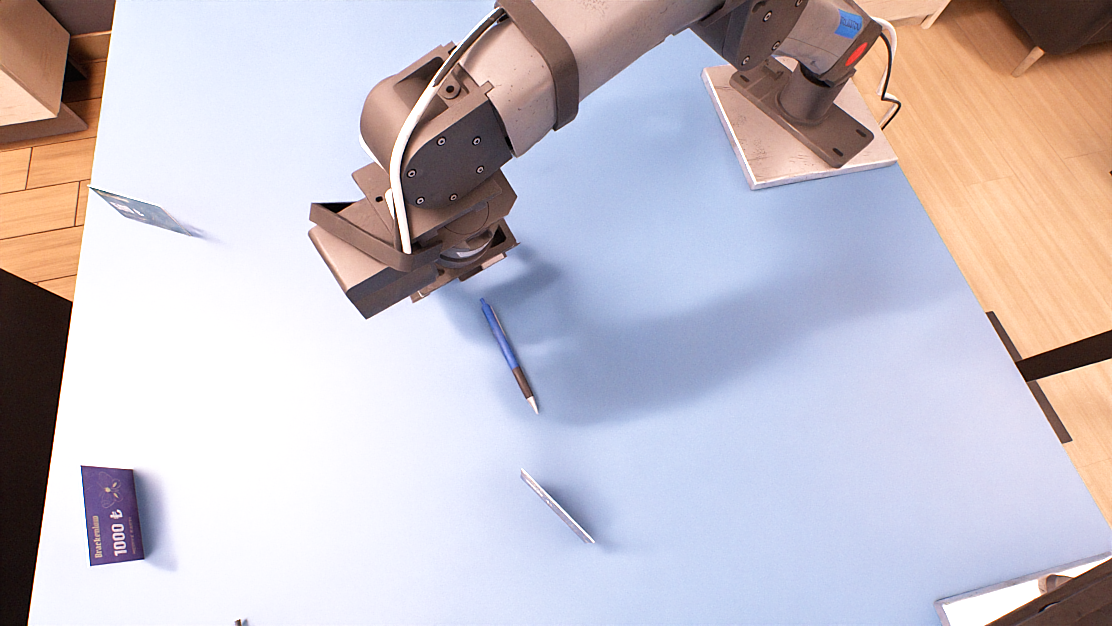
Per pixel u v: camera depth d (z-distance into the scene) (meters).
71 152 1.532
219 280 0.552
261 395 0.506
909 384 0.534
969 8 1.918
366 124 0.284
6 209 1.450
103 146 0.613
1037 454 0.510
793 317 0.558
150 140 0.619
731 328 0.551
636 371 0.529
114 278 0.548
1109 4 1.474
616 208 0.605
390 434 0.496
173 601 0.436
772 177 0.611
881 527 0.479
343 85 0.662
